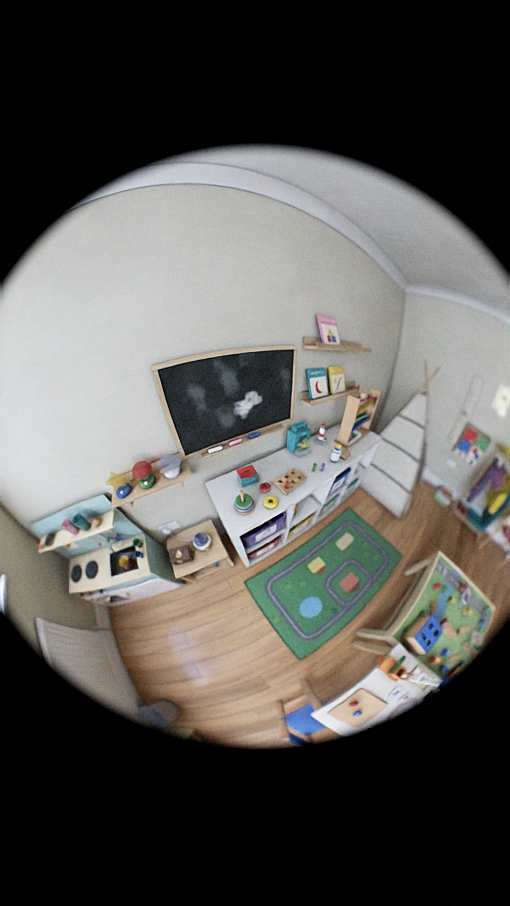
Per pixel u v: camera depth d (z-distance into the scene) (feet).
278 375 2.779
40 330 0.541
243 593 3.193
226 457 3.200
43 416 1.038
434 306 2.572
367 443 3.889
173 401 2.092
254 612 2.781
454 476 4.050
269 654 1.862
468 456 3.241
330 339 2.712
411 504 4.626
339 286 2.271
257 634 2.309
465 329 1.956
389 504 4.634
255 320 2.066
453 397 3.496
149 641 1.750
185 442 2.521
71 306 0.693
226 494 2.885
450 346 2.842
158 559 2.849
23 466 0.932
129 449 2.073
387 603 2.322
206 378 2.176
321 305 2.389
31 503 1.122
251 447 3.418
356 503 5.138
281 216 1.000
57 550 1.686
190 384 2.100
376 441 3.940
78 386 1.254
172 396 2.048
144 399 1.880
